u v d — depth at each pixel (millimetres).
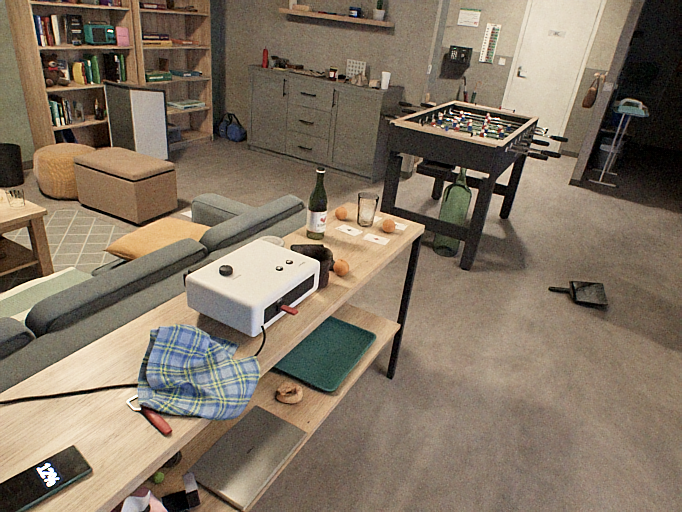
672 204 5315
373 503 1690
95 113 4338
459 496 1752
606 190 5523
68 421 889
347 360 1859
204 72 5188
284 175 4752
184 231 2157
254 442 1446
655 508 1798
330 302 1342
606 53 6198
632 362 2604
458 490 1774
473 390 2267
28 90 3871
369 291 2964
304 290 1256
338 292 1394
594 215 4698
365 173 4765
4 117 3858
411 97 4732
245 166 4869
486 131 3479
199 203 2433
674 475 1947
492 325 2777
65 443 847
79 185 3491
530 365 2484
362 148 4688
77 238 3145
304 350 1884
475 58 6986
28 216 2440
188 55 5209
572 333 2793
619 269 3648
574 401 2276
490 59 6880
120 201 3357
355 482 1757
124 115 4045
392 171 3334
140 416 918
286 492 1691
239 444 1434
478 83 7092
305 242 1662
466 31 6912
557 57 6482
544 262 3613
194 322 1195
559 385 2367
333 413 2043
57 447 838
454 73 7205
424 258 3453
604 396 2331
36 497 745
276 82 4889
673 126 7634
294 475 1755
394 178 3346
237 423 1503
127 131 4103
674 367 2605
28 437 850
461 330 2697
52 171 3507
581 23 6213
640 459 2002
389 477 1792
